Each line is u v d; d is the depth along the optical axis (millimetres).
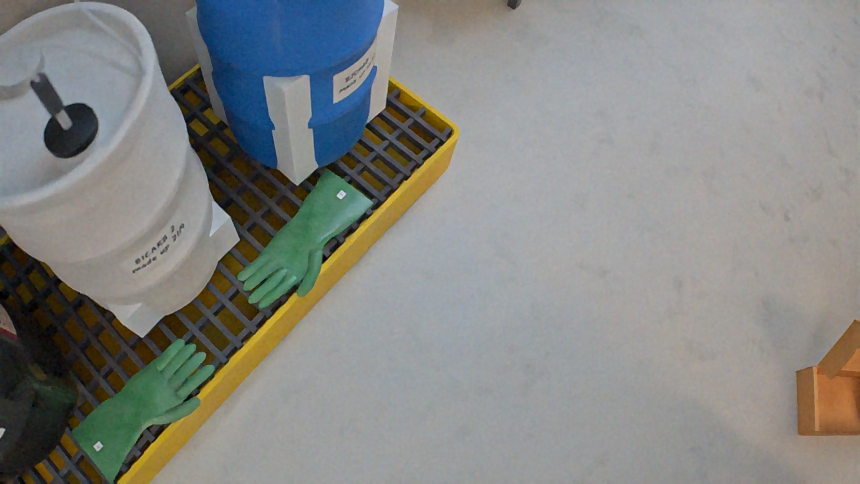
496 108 1422
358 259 1202
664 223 1372
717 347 1263
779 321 1321
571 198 1353
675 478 1123
